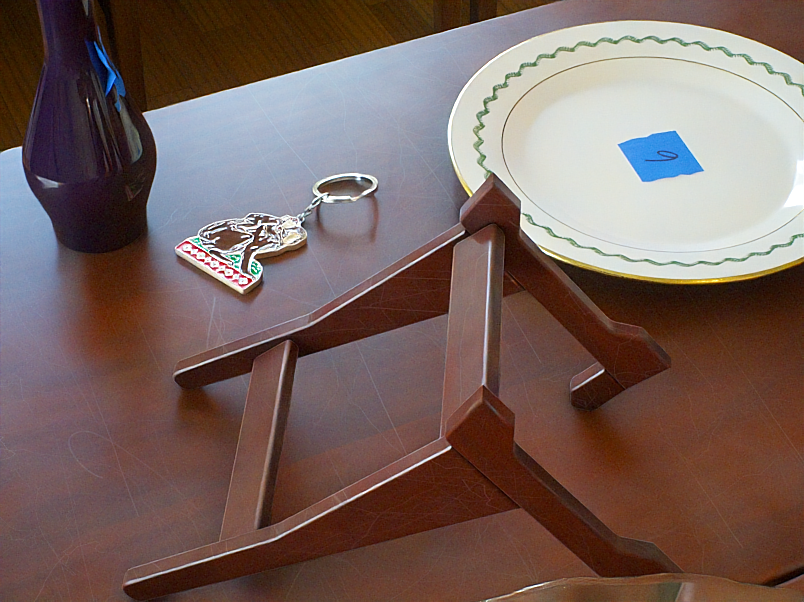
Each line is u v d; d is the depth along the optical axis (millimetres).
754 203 758
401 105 825
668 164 778
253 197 771
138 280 728
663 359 648
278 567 579
